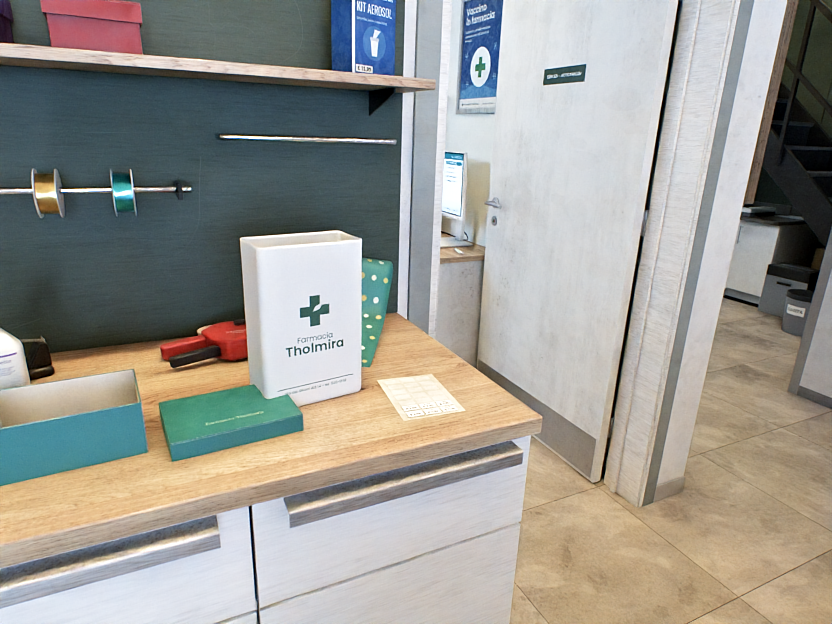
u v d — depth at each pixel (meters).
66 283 1.008
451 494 0.852
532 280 2.400
